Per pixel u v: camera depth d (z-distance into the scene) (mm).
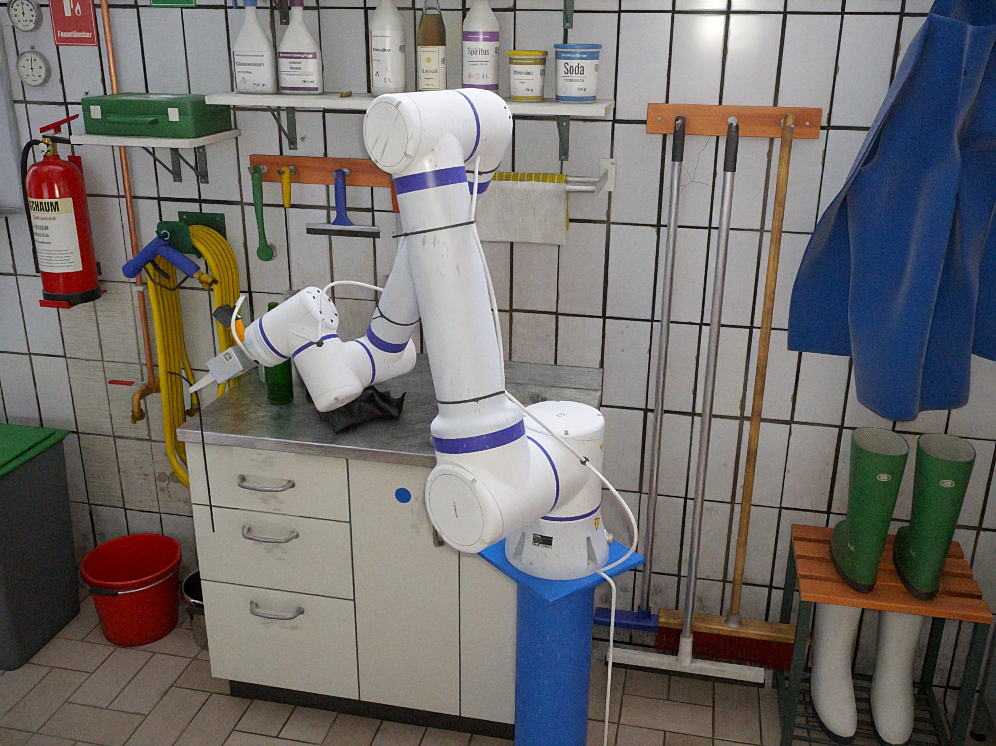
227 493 2332
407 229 1512
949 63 2024
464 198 1506
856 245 2197
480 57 2186
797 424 2471
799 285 2323
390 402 2379
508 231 2215
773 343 2411
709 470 2564
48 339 2869
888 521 2170
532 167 2387
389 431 2273
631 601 2754
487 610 2288
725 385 2474
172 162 2582
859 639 2642
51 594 2845
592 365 2533
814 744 2492
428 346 1553
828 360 2396
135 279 2736
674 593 2715
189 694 2650
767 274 2223
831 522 2541
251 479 2303
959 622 2564
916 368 2170
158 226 2491
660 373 2430
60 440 2796
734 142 2076
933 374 2235
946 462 2075
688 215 2347
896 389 2194
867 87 2165
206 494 2346
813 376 2418
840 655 2456
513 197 2184
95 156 2630
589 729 2536
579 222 2412
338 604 2376
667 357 2421
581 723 1909
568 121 2325
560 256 2450
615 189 2363
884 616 2428
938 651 2551
